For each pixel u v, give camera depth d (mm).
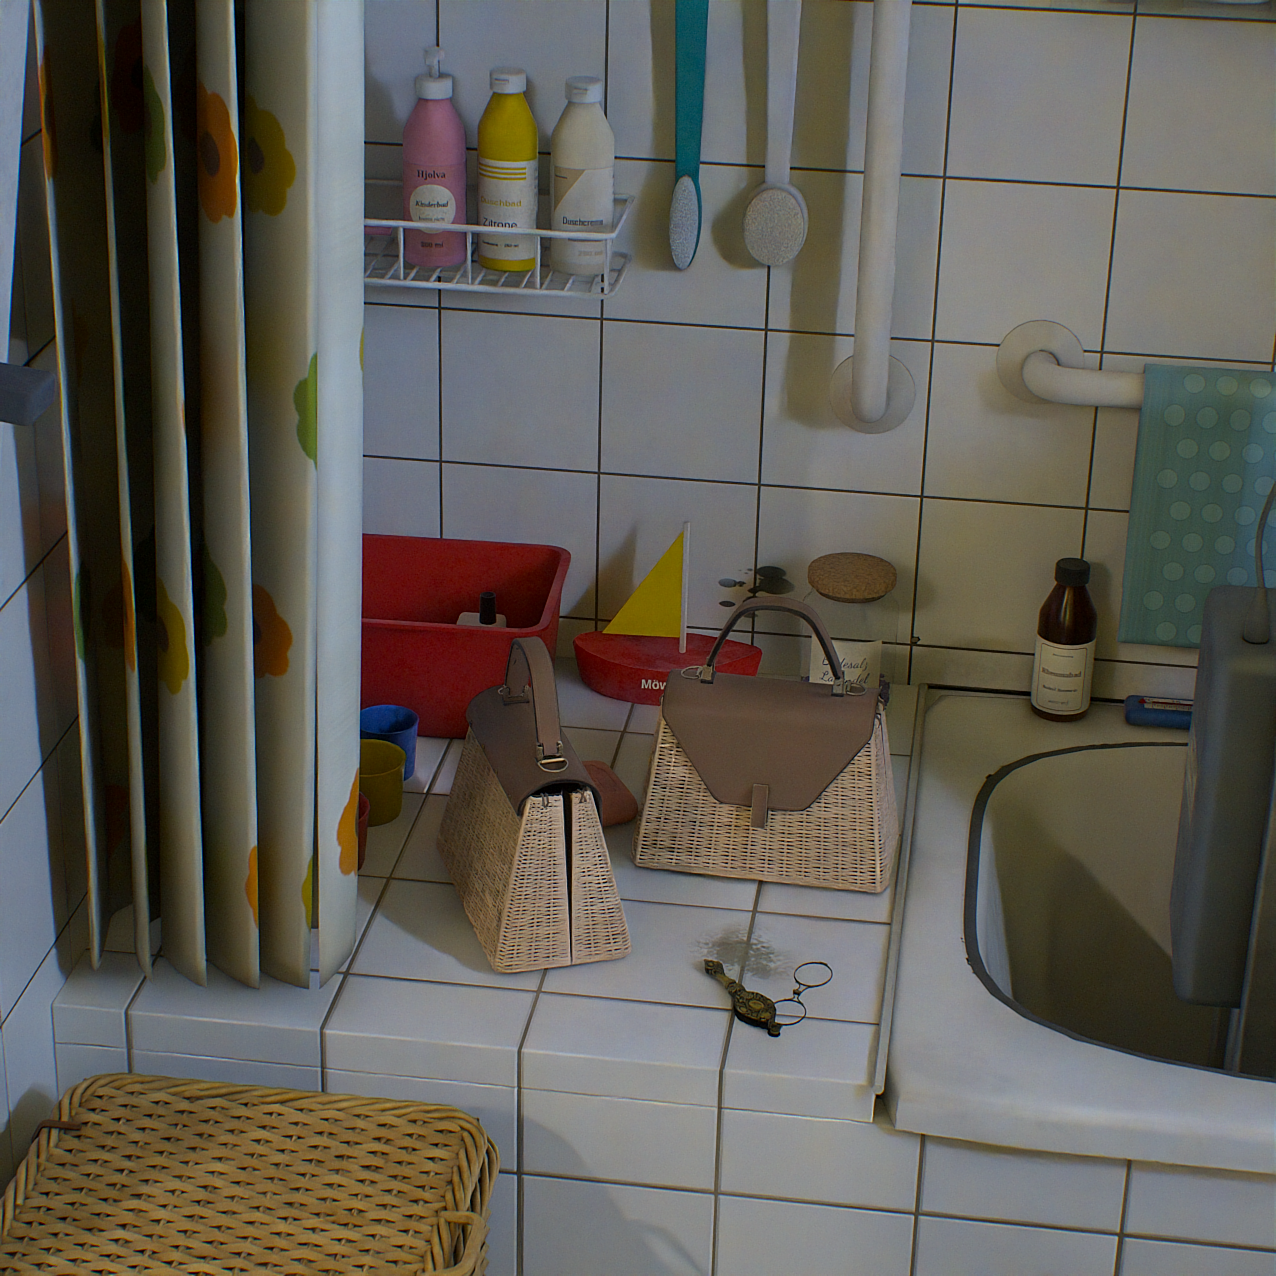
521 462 2652
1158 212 2469
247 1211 1938
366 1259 1888
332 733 2047
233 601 1978
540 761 2160
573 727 2589
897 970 2212
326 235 1898
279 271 1885
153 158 1854
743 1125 2100
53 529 2061
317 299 1904
